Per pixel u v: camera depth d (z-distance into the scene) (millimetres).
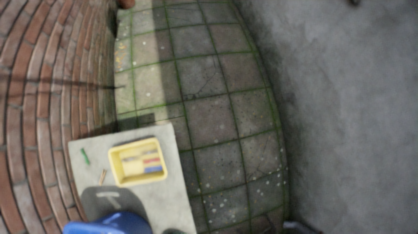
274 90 1190
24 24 205
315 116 747
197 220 1025
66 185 404
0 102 159
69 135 511
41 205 240
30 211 182
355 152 417
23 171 216
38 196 244
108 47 1075
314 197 733
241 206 1054
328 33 467
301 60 769
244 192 1075
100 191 447
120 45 1229
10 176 160
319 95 682
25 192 196
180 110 1157
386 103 206
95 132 757
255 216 1040
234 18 1335
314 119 760
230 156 1118
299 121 924
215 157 1112
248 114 1175
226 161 1111
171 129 495
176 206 454
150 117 1139
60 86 478
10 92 202
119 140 481
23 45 232
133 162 468
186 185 1070
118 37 1245
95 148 471
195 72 1210
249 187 1083
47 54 375
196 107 1166
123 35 1249
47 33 352
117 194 450
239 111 1175
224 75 1217
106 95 978
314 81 701
